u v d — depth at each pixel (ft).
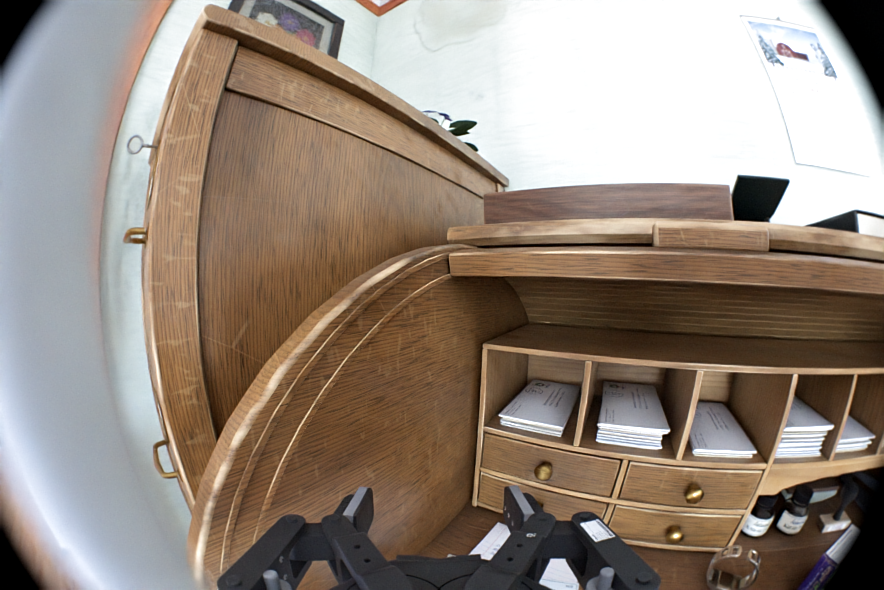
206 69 0.503
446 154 1.518
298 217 0.863
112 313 1.306
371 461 0.688
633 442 0.845
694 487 0.645
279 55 0.673
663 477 0.730
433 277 0.883
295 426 0.514
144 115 1.290
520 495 0.424
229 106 0.615
